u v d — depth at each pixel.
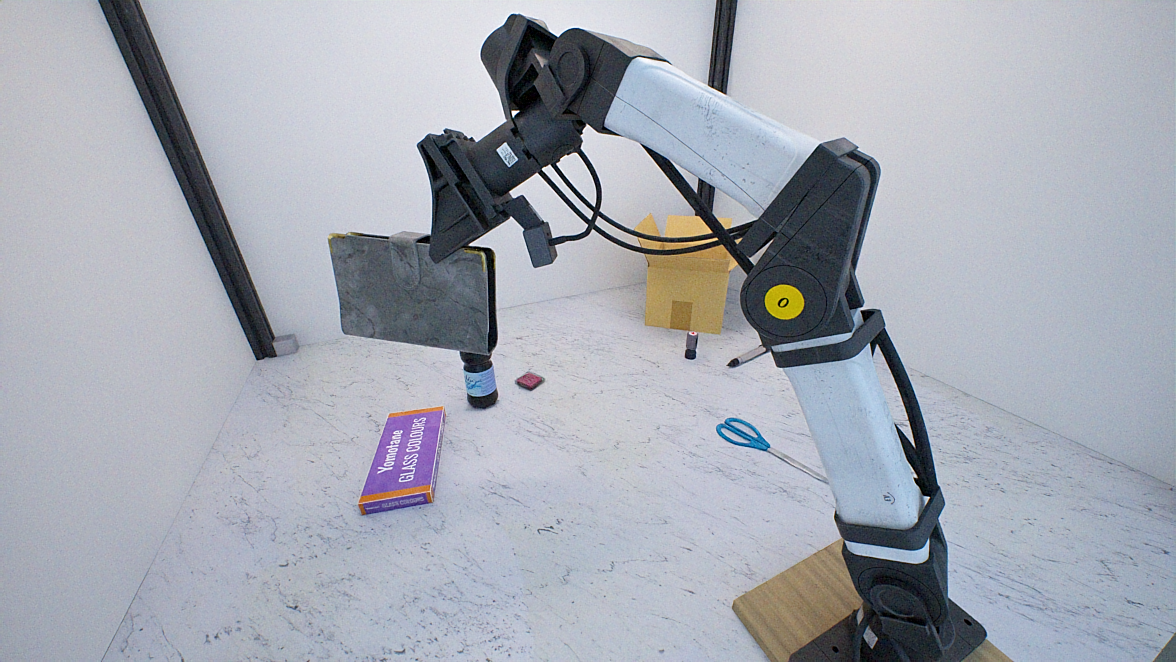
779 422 0.722
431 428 0.688
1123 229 0.580
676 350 0.956
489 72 0.405
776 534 0.527
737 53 1.112
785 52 0.986
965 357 0.780
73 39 0.570
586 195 1.160
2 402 0.372
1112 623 0.429
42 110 0.490
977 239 0.729
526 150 0.408
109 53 0.645
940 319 0.805
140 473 0.517
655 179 1.232
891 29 0.782
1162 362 0.572
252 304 0.894
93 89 0.589
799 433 0.696
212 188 0.810
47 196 0.470
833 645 0.392
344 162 0.894
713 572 0.483
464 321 0.486
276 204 0.874
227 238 0.831
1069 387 0.661
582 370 0.885
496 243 1.107
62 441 0.422
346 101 0.854
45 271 0.446
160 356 0.606
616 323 1.091
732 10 1.082
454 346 0.498
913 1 0.743
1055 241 0.642
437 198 0.419
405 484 0.581
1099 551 0.500
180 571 0.494
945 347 0.807
